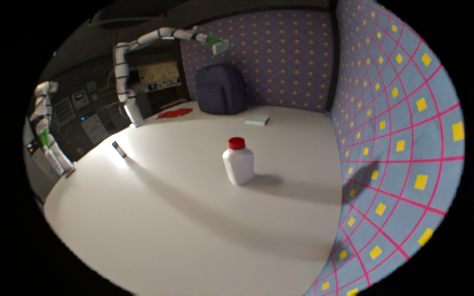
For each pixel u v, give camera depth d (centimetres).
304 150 45.4
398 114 11.7
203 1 58.1
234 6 86.3
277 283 8.2
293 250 16.1
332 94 66.0
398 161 10.7
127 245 12.7
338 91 56.4
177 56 86.3
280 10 35.2
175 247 16.4
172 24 120.5
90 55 74.2
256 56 70.3
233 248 17.7
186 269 11.3
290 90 79.7
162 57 291.7
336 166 36.6
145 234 17.8
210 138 55.7
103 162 41.1
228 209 26.9
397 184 9.2
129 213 22.3
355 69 29.6
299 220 22.8
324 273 7.5
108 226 15.6
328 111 74.3
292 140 51.6
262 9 36.2
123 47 32.9
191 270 11.3
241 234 20.9
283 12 36.1
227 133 58.8
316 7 22.5
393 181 10.4
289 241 18.3
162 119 83.1
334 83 60.4
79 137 155.2
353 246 9.3
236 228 22.3
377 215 10.0
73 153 137.8
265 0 63.7
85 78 114.2
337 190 28.5
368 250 5.5
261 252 16.6
